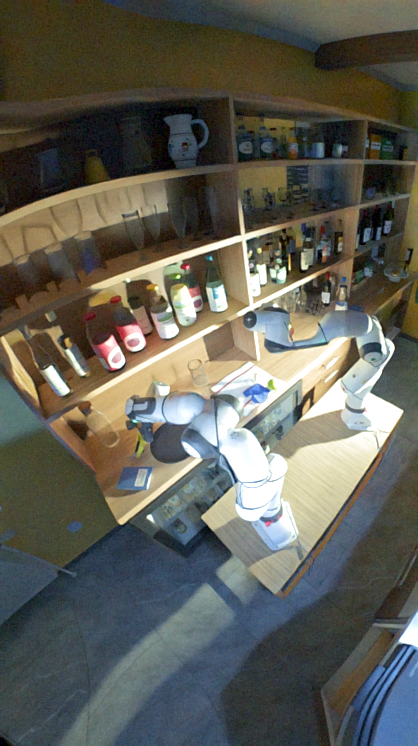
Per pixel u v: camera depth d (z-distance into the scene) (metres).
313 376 1.769
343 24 0.915
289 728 0.763
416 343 3.249
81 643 0.912
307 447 1.389
